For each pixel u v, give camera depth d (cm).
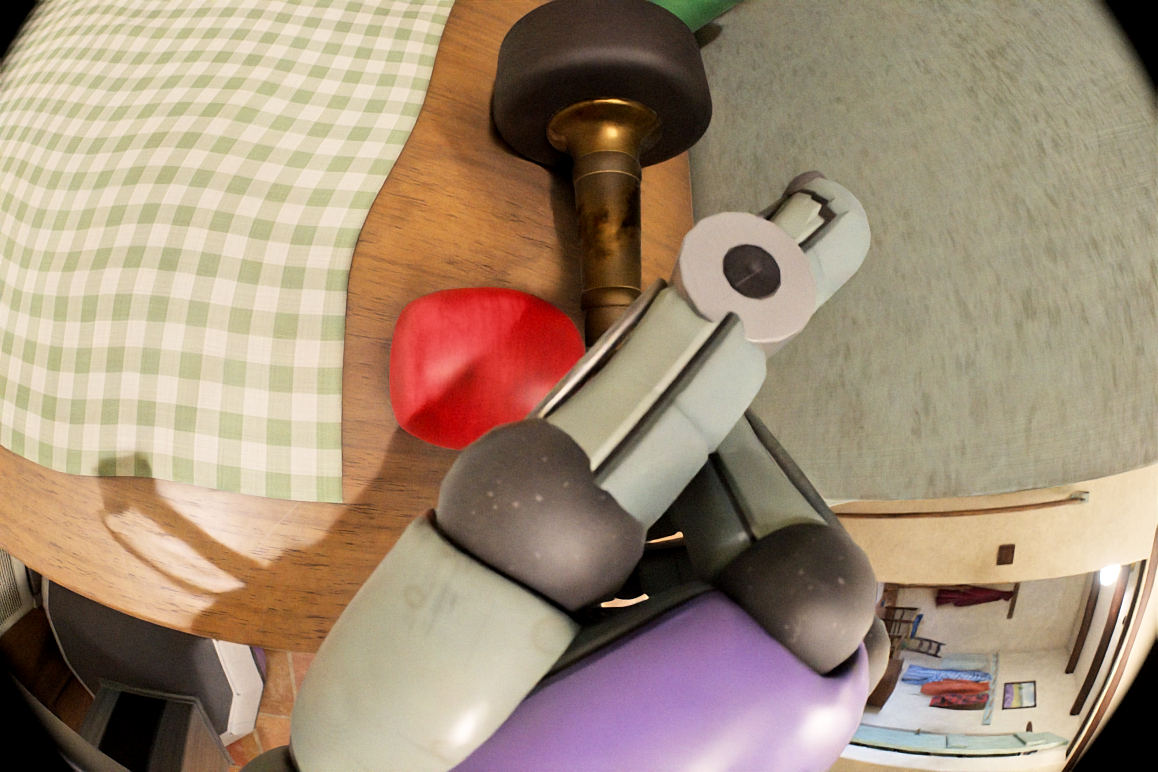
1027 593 185.5
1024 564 74.1
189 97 10.4
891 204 16.5
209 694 38.2
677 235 26.9
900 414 15.1
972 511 100.5
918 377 14.6
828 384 18.7
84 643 21.3
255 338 12.5
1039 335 9.4
